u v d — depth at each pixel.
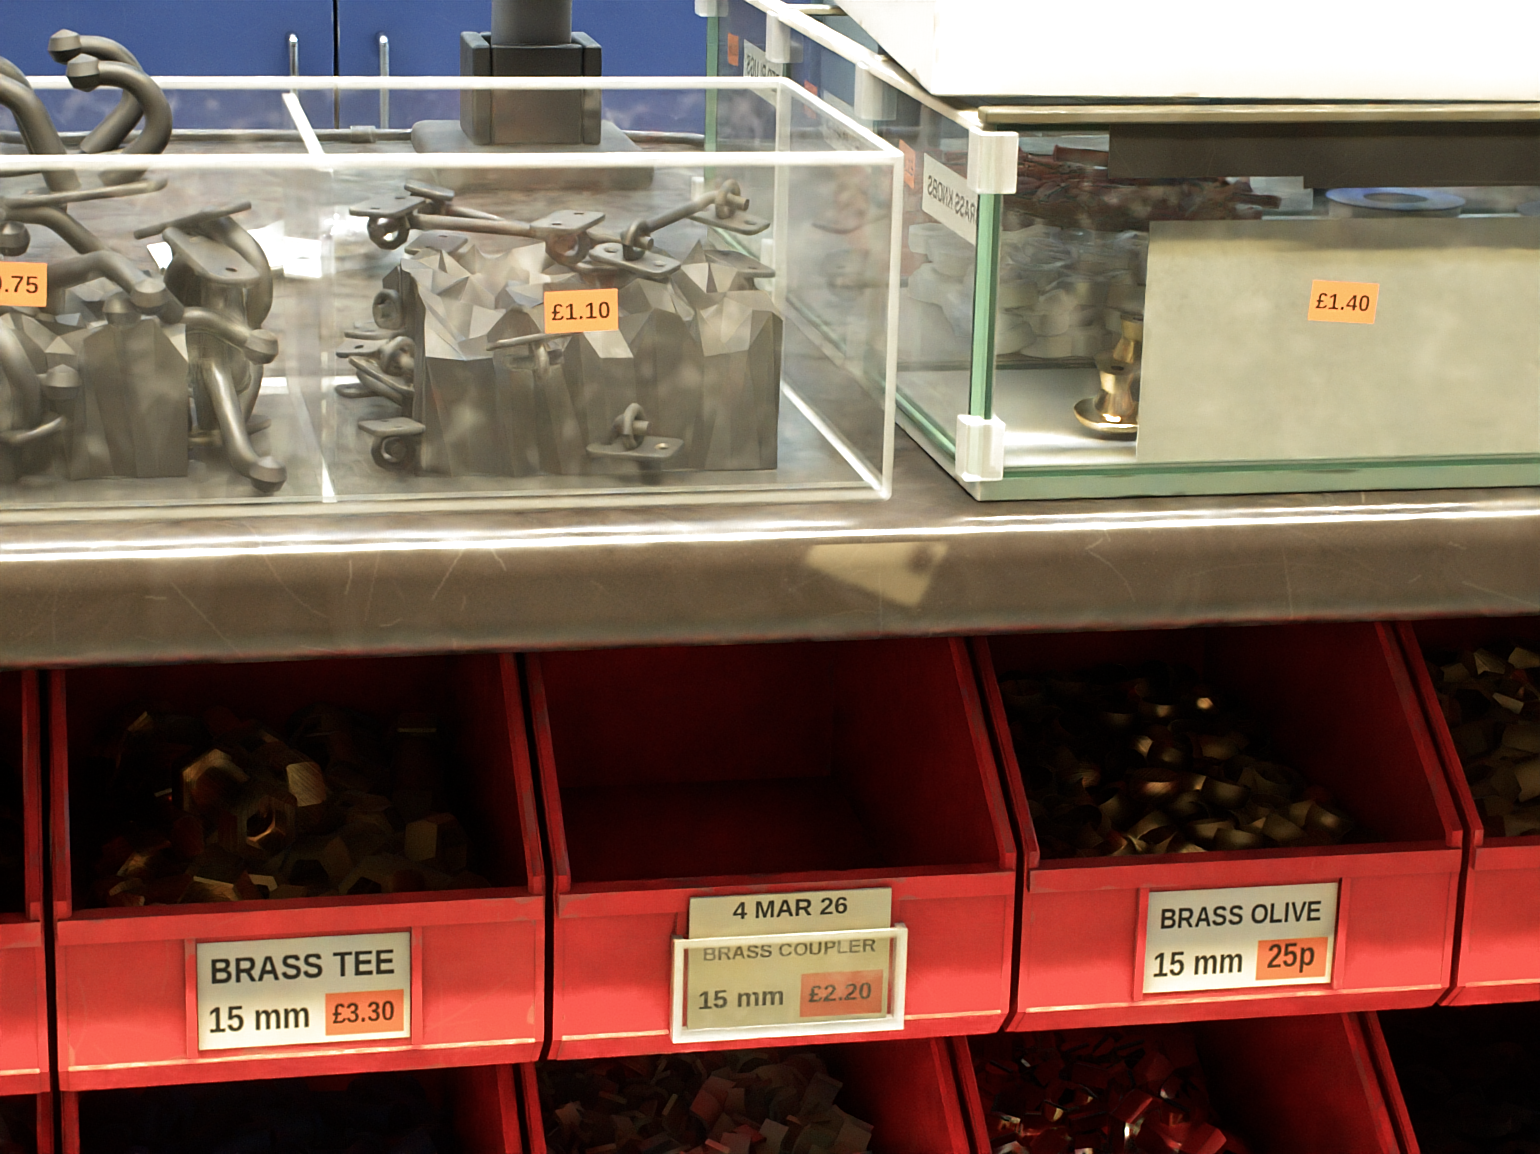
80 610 0.939
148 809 1.163
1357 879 1.089
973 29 0.989
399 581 0.956
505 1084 1.121
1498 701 1.280
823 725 1.303
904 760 1.190
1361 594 1.019
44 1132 1.086
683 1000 1.049
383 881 1.069
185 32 3.000
